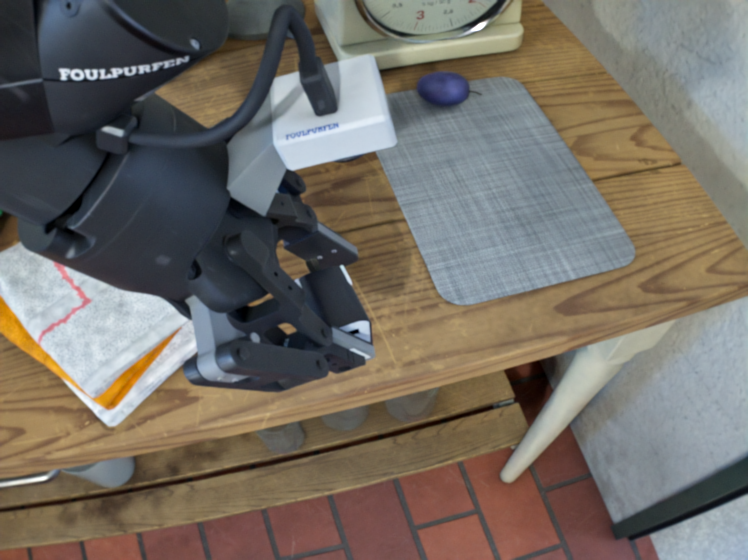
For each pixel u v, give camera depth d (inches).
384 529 45.84
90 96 5.89
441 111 22.86
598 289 18.60
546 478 47.98
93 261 8.00
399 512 46.61
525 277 18.74
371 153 21.73
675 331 32.23
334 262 13.65
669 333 32.87
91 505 38.60
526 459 41.07
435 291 18.59
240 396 16.71
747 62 21.33
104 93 5.93
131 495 39.19
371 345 12.38
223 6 6.69
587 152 21.84
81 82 5.66
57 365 15.87
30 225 8.23
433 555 44.62
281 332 11.36
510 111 22.90
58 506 38.37
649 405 36.78
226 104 23.36
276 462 48.90
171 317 16.15
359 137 7.78
